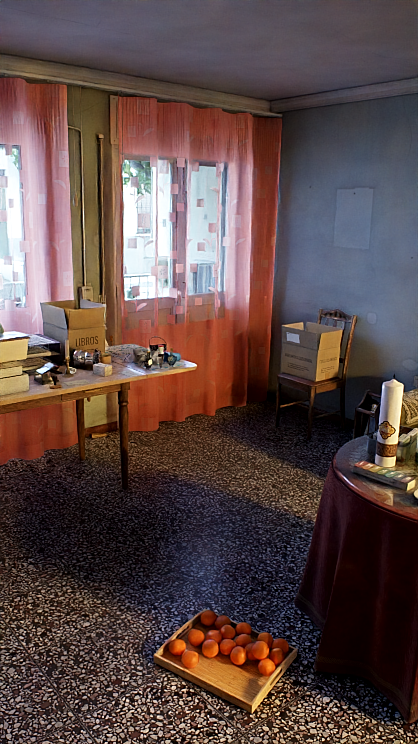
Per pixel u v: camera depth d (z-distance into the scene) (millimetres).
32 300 3891
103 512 3467
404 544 1977
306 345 4553
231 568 2946
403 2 2567
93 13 2822
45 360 3803
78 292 4319
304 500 3668
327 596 2423
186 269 4624
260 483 3888
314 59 3599
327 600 2427
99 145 4184
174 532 3269
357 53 3430
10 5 2709
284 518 3445
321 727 2019
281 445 4535
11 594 2697
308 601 2572
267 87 4453
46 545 3107
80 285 4318
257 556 3055
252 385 5477
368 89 4289
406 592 2015
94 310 3723
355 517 2112
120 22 2957
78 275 4295
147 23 2968
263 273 5214
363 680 2234
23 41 3309
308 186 4911
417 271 4270
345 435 4766
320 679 2237
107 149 4230
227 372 5229
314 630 2509
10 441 4085
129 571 2901
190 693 2159
